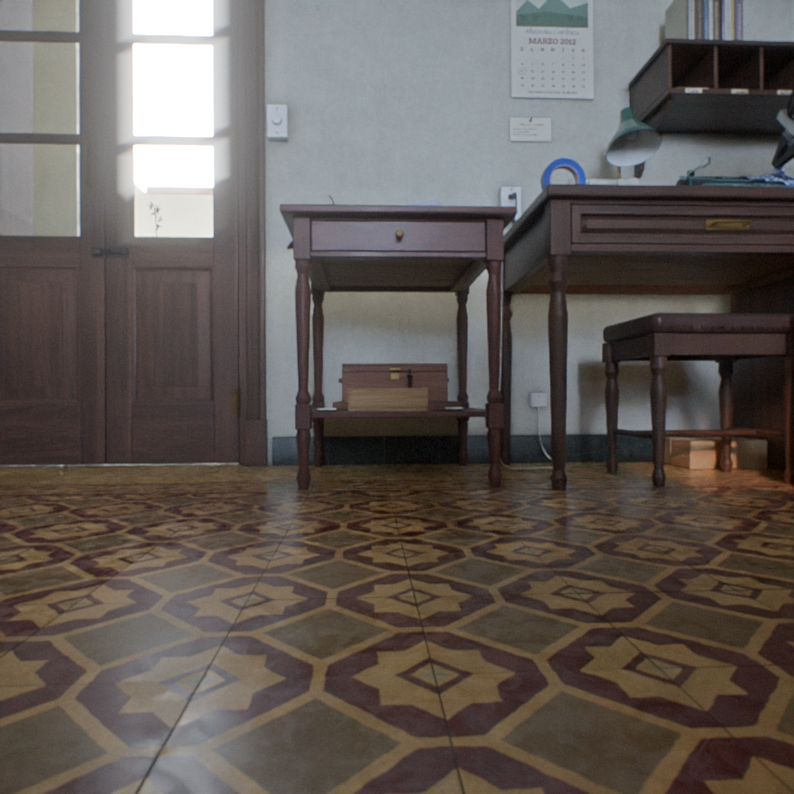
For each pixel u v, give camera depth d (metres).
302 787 0.358
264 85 2.064
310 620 0.626
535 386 2.122
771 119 2.038
